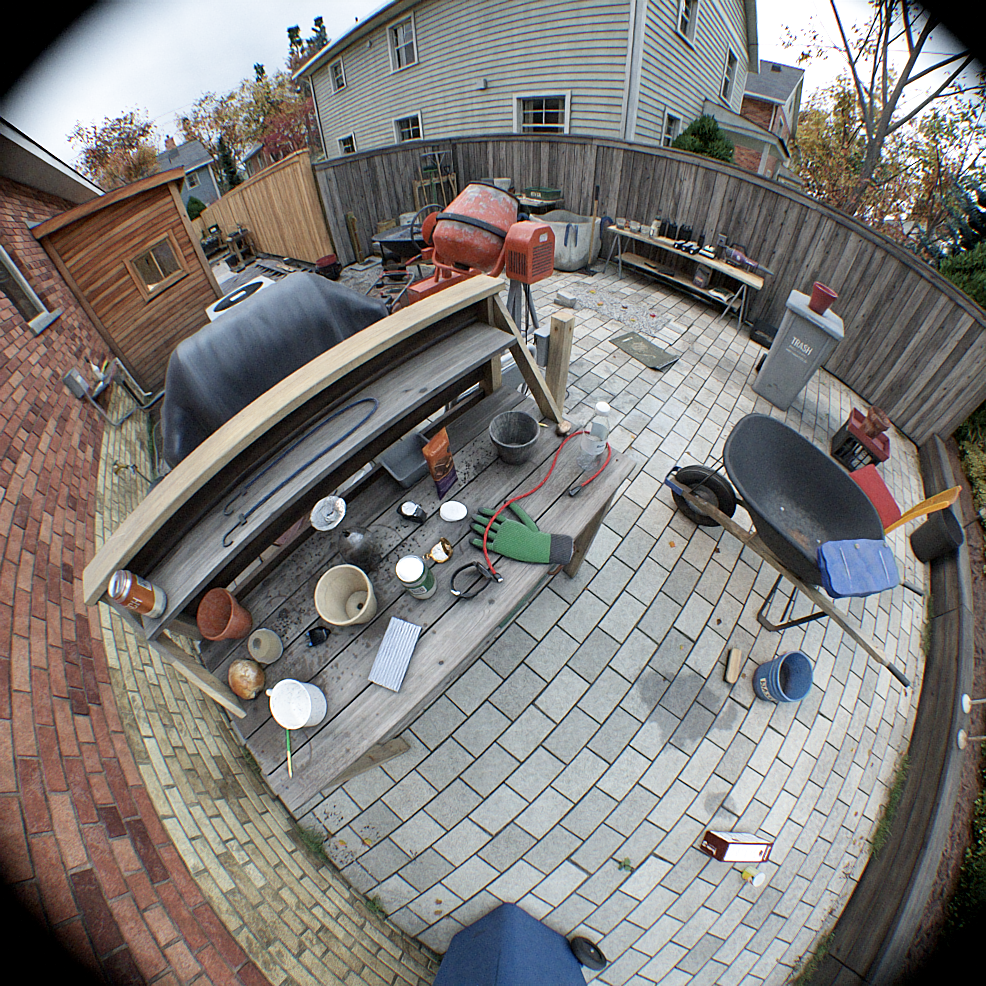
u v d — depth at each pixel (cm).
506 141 336.2
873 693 109.1
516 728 128.5
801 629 141.3
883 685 109.7
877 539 99.1
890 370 209.4
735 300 303.0
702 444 214.8
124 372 232.0
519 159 351.6
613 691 135.8
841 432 204.1
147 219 163.9
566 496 86.8
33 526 56.5
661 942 57.3
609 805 105.8
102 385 150.5
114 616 87.8
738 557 169.0
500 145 346.3
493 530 80.1
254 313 109.1
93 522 103.7
